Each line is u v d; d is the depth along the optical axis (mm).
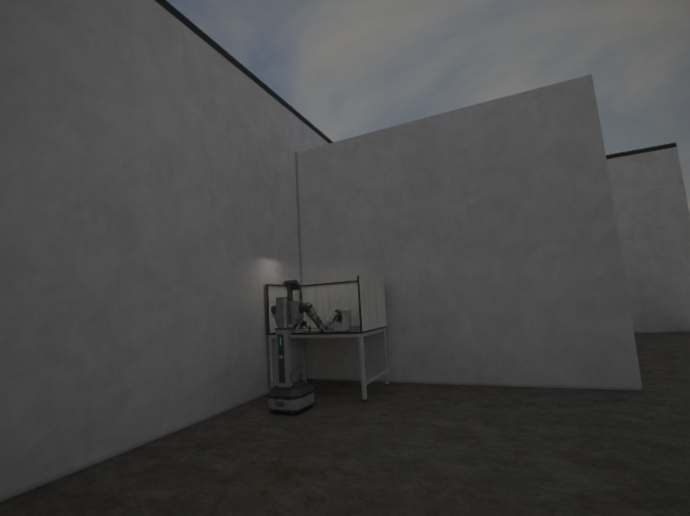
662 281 8490
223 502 2120
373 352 5205
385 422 3385
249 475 2454
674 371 4596
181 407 3539
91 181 2979
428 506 1959
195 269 3891
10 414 2331
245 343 4485
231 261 4416
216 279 4156
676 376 4340
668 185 8609
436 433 3028
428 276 4971
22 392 2403
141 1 3604
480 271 4688
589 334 4116
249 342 4555
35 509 2128
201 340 3860
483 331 4604
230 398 4151
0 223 2394
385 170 5394
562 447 2589
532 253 4448
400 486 2193
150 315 3344
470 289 4720
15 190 2490
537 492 2023
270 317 4978
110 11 3283
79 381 2733
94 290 2910
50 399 2547
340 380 5380
